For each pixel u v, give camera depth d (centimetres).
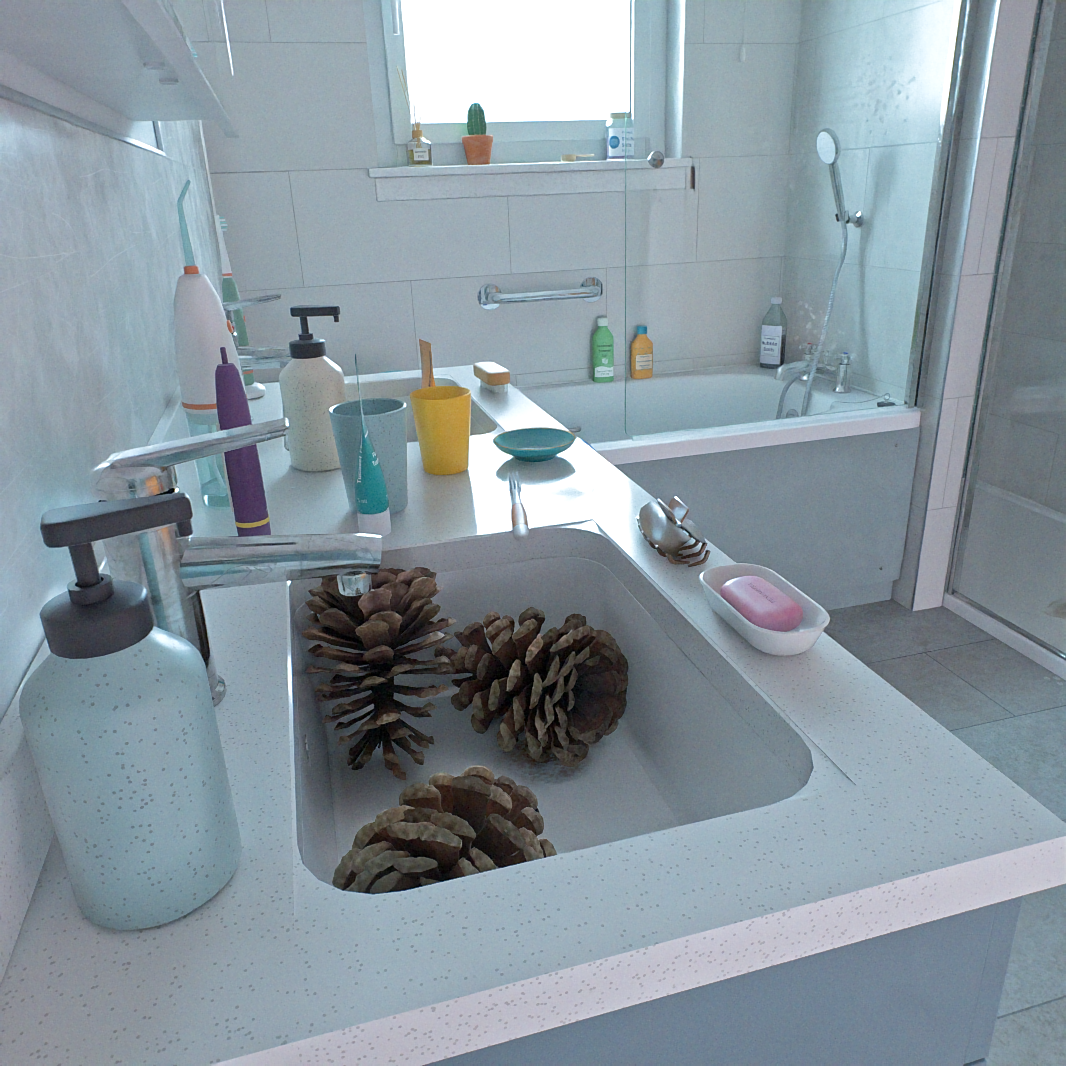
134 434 81.5
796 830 40.4
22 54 61.5
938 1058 43.8
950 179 203.5
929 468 225.2
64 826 34.5
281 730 49.5
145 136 123.4
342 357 250.8
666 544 68.6
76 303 66.6
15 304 51.8
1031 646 213.4
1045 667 210.1
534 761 69.2
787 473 219.3
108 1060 30.9
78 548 32.9
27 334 53.3
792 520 224.9
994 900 39.8
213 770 36.8
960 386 217.6
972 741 184.3
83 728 32.4
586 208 254.9
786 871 38.1
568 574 79.3
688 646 61.1
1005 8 186.1
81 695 32.7
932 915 38.9
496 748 71.2
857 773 44.1
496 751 70.8
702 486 213.8
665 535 69.3
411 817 45.7
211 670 52.1
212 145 223.3
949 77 195.3
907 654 218.6
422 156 238.6
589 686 68.3
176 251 133.4
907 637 226.5
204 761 36.1
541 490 87.1
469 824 49.2
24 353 52.2
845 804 42.0
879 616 237.9
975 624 230.9
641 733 70.1
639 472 207.7
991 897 39.6
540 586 79.5
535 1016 34.2
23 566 46.9
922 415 225.1
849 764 44.8
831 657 54.8
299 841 42.9
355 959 34.5
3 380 47.9
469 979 33.5
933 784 43.1
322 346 93.1
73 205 70.2
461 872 43.3
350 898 37.8
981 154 196.7
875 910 37.7
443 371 146.8
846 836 39.9
